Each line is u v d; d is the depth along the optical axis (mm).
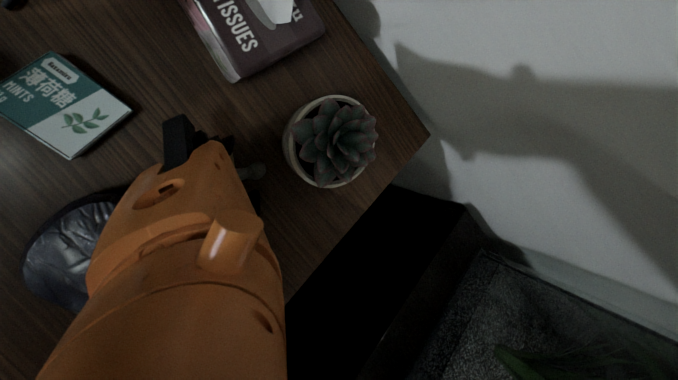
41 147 265
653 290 354
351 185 380
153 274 127
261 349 111
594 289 429
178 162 210
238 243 133
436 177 558
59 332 249
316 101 320
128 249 149
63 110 260
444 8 326
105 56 296
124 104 279
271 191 338
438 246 475
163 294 117
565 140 317
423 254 492
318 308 521
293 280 330
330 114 318
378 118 415
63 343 112
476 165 451
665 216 289
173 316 108
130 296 118
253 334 114
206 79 331
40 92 256
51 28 283
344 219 367
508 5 275
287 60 376
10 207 251
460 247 487
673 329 368
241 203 206
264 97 355
